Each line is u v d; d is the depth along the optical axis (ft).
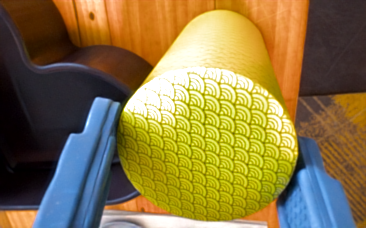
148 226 1.218
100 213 0.392
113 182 0.986
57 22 0.869
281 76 0.878
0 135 1.131
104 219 1.225
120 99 0.993
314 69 1.740
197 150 0.425
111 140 0.384
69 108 1.040
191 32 0.615
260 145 0.405
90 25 0.901
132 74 0.808
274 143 0.403
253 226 1.129
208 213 0.477
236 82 0.377
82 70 0.715
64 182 0.326
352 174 3.721
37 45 0.782
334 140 3.559
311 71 1.748
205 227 1.169
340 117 3.422
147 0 0.843
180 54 0.464
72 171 0.337
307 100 3.396
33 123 1.093
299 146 0.452
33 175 1.144
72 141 0.366
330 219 0.369
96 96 1.000
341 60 1.694
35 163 1.168
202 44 0.488
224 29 0.592
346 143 3.551
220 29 0.589
